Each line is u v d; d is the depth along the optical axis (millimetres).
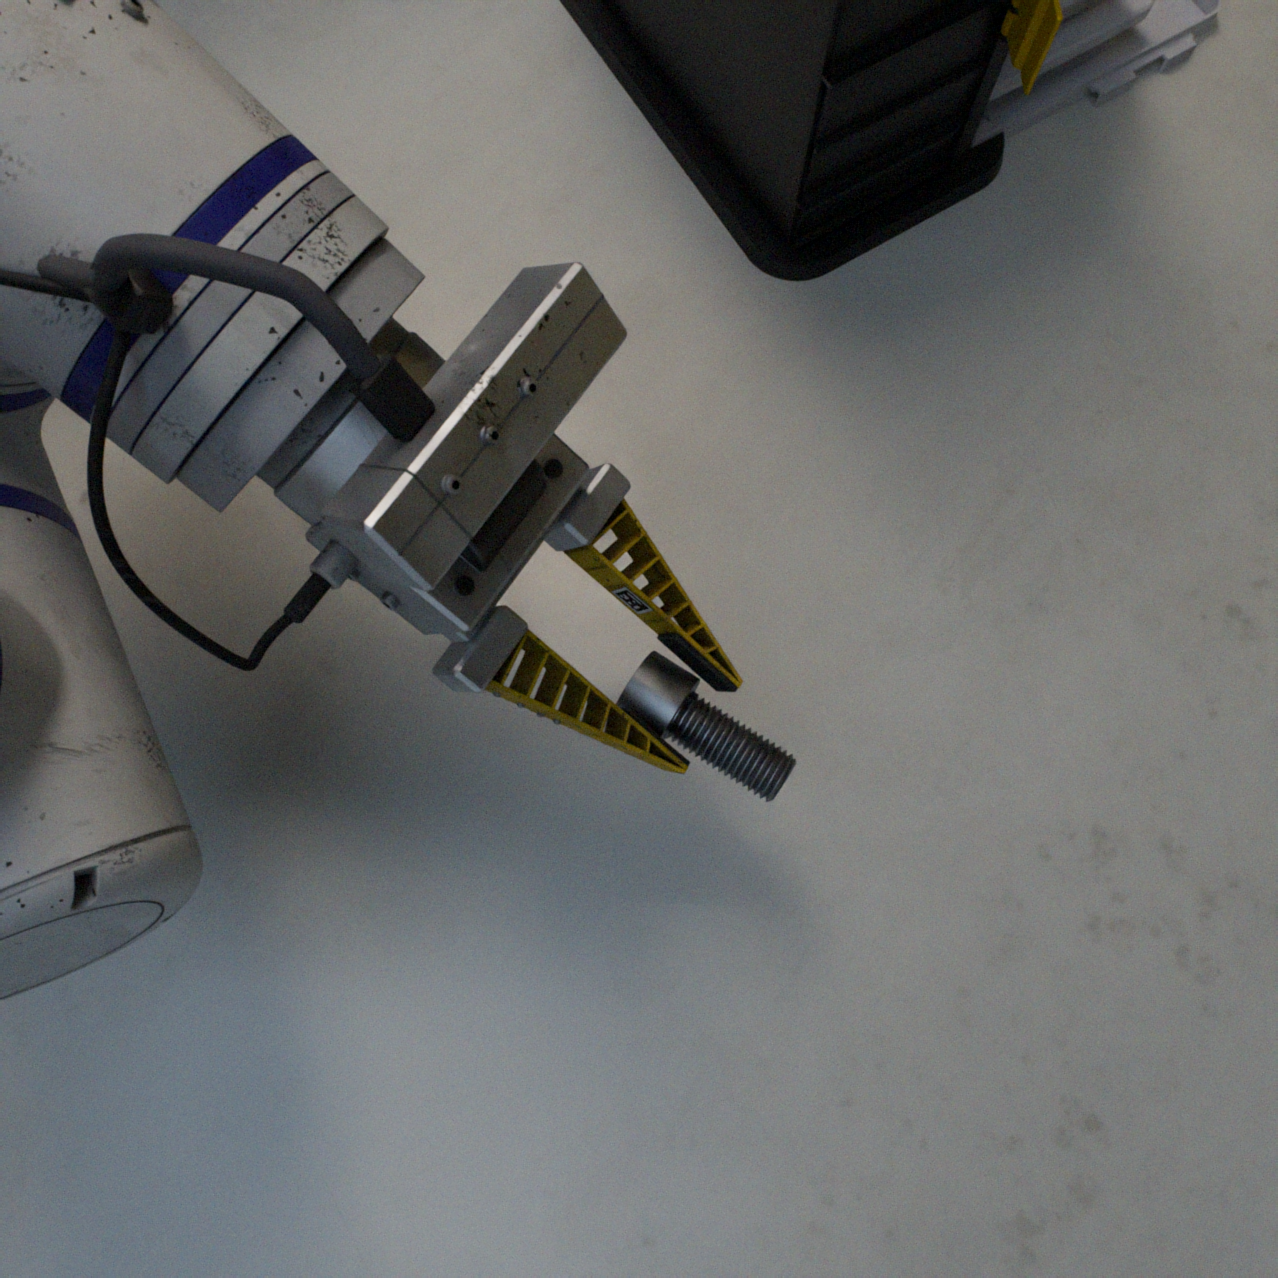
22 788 269
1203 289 536
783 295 537
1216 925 454
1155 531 501
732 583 497
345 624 494
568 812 470
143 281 254
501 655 336
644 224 550
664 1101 438
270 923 458
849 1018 445
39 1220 429
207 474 294
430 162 561
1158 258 541
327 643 492
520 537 329
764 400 522
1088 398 520
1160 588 494
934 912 456
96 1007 450
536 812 470
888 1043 443
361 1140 435
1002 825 466
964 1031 444
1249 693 480
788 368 526
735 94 499
